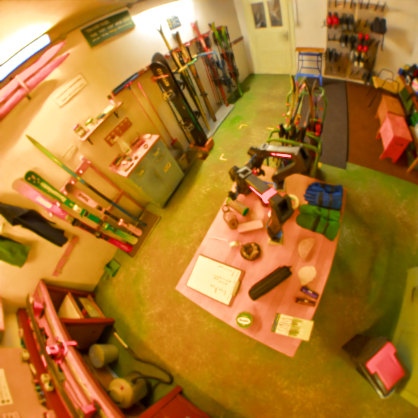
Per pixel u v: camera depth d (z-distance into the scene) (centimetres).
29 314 91.0
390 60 172.3
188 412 81.4
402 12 92.0
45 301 112.4
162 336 145.8
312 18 202.1
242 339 125.6
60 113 117.8
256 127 264.2
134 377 112.3
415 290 74.9
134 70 162.4
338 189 91.7
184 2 164.2
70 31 88.7
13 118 84.0
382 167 156.6
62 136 127.1
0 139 79.9
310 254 84.2
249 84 356.5
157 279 183.3
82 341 130.1
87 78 125.2
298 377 91.1
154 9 140.2
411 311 68.8
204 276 97.4
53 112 112.0
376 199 143.8
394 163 151.6
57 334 90.4
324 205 91.3
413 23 92.0
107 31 115.2
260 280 78.2
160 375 121.9
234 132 273.9
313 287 74.7
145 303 171.1
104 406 54.3
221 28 227.7
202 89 248.7
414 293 74.6
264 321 74.2
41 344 73.0
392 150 142.5
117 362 137.2
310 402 73.8
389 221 127.0
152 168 191.3
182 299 162.9
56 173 132.5
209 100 296.8
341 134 202.9
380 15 121.1
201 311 150.8
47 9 44.7
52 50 82.9
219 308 85.1
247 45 324.6
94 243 190.1
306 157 76.8
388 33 137.6
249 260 92.7
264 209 108.1
